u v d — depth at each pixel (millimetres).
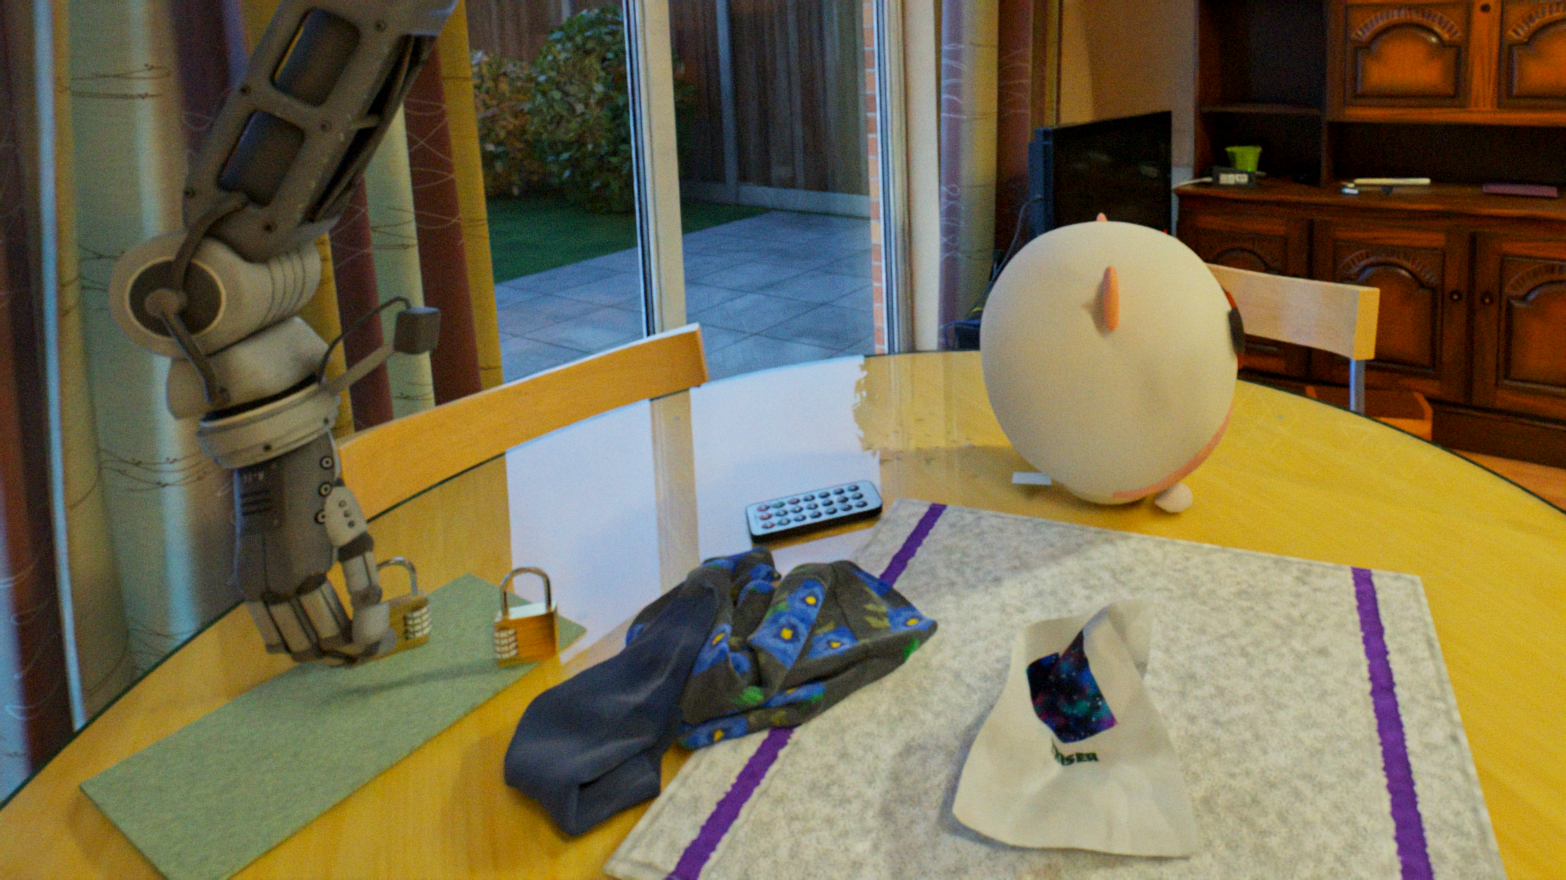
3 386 907
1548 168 2724
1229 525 819
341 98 479
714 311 3976
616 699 582
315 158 480
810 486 908
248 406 489
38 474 966
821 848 487
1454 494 865
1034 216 2398
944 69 2746
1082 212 2441
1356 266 2590
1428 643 640
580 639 680
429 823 520
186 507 1021
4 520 911
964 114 2764
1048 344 768
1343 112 2694
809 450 989
